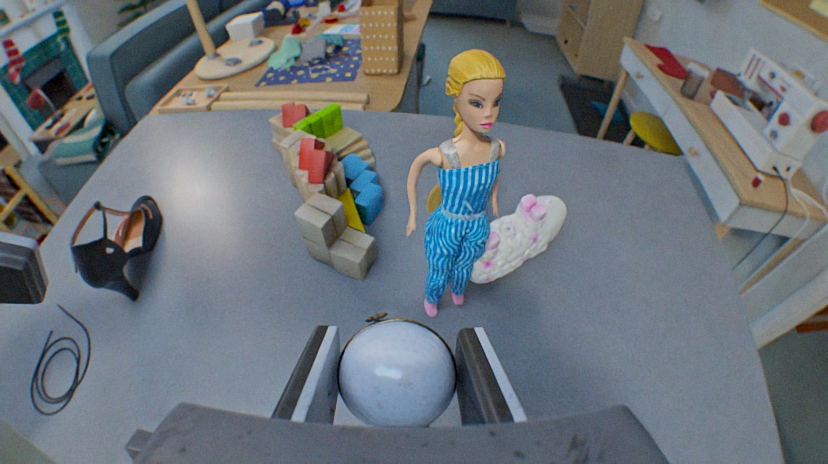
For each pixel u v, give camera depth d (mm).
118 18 2929
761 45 913
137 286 401
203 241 455
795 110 579
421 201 506
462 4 3056
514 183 533
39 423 253
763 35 890
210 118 662
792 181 718
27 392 274
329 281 421
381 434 54
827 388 892
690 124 912
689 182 558
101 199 512
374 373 96
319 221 376
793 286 802
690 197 530
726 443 267
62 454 238
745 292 954
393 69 889
